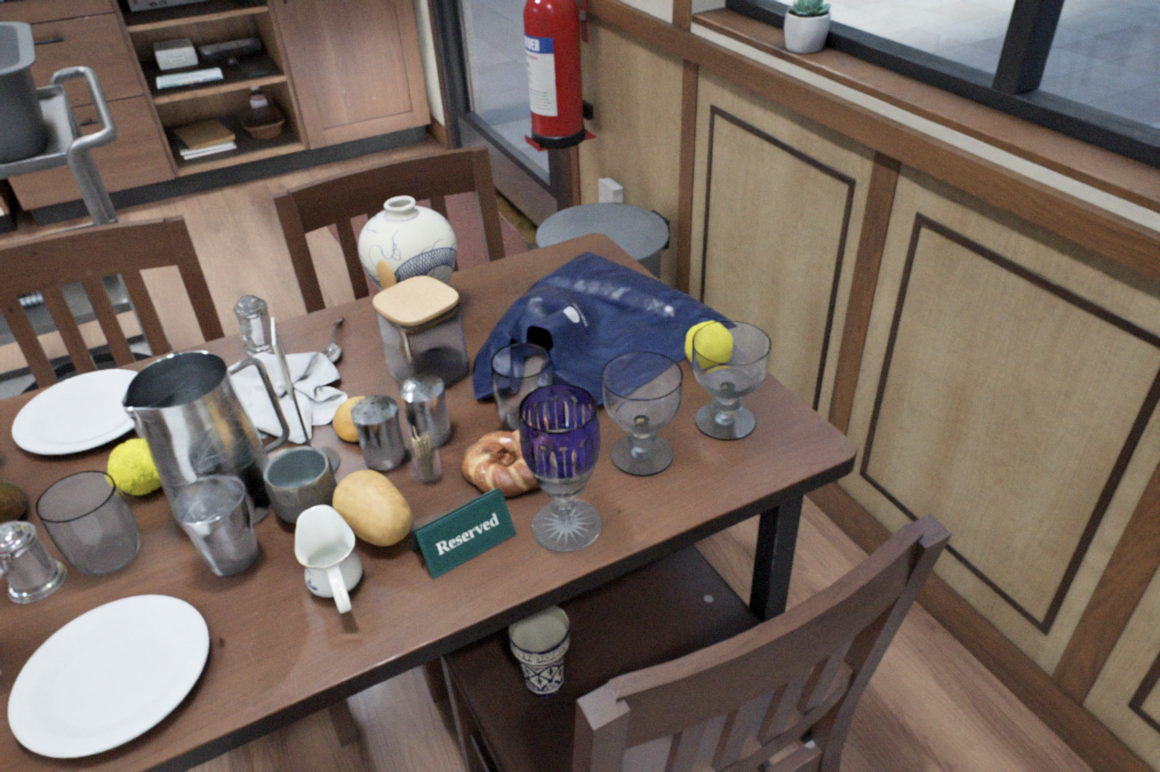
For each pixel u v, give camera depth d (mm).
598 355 1267
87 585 978
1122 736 1458
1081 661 1478
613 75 2286
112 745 804
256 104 3847
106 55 3121
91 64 3115
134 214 3433
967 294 1447
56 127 1831
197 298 1485
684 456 1101
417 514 1041
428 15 3499
